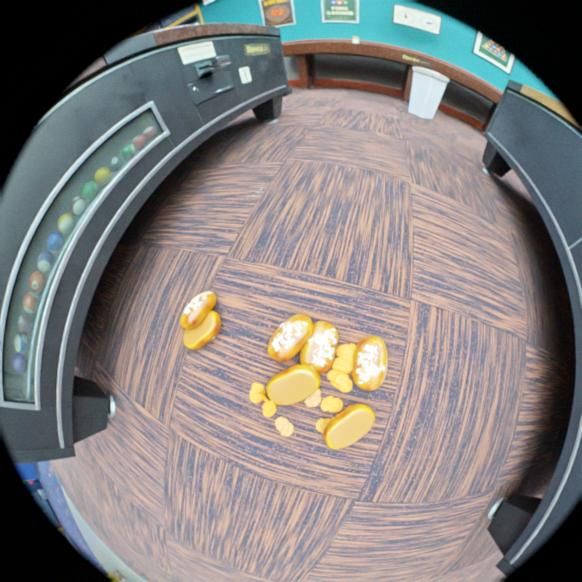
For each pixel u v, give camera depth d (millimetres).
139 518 278
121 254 663
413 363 446
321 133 819
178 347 500
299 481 376
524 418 330
